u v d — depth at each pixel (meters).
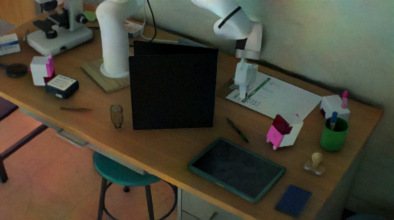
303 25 1.972
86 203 2.509
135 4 1.909
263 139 1.798
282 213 1.550
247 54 1.762
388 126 2.011
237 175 1.648
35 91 1.970
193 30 2.293
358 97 2.015
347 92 1.841
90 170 2.678
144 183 2.039
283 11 1.986
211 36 2.256
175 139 1.788
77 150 2.787
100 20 1.878
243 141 1.788
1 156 2.502
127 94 1.969
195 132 1.817
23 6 3.084
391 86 1.905
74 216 2.445
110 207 2.495
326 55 1.990
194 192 1.629
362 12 1.805
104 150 1.840
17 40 2.153
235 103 1.940
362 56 1.904
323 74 2.047
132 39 2.262
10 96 1.945
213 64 1.661
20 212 2.449
